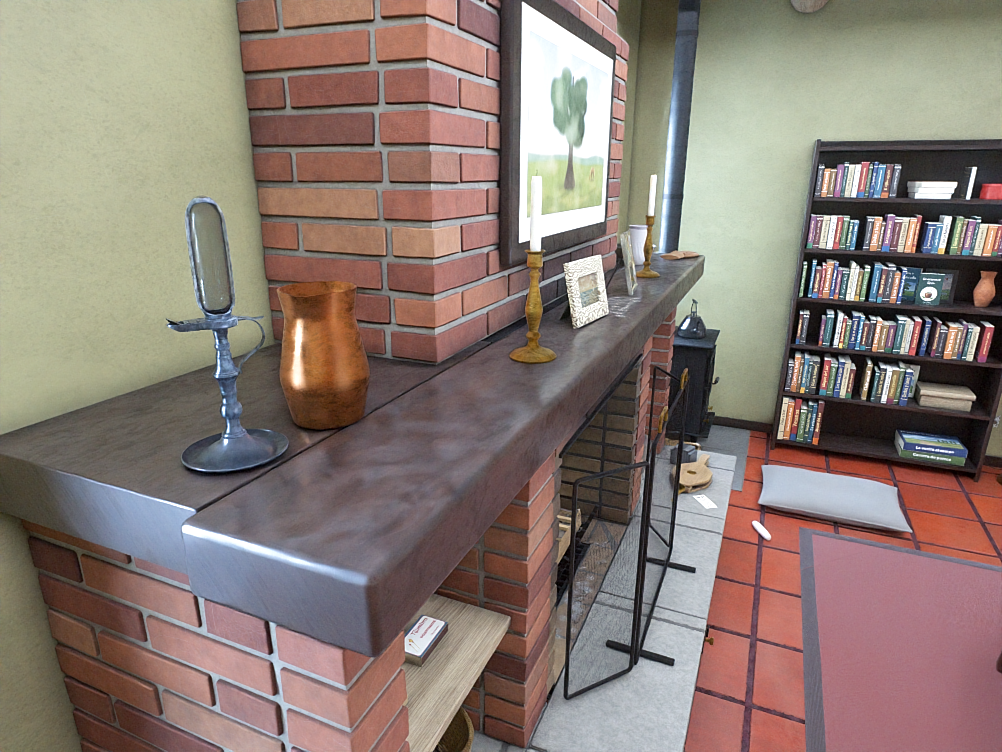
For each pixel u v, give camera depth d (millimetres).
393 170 1166
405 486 770
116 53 1005
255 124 1259
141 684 957
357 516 702
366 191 1201
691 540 2421
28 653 998
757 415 4505
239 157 1256
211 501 737
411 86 1105
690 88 3597
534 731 1596
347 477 792
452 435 920
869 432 4220
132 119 1043
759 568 2959
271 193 1292
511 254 1446
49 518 850
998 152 3542
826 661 2384
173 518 739
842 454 4160
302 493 752
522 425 958
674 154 3702
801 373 4040
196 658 876
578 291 1558
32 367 949
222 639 850
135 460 838
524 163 1445
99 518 802
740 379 4482
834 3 3665
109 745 1055
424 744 1109
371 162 1178
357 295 1276
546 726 1604
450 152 1193
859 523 3259
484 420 976
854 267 3741
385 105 1142
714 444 4289
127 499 765
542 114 1509
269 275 1353
